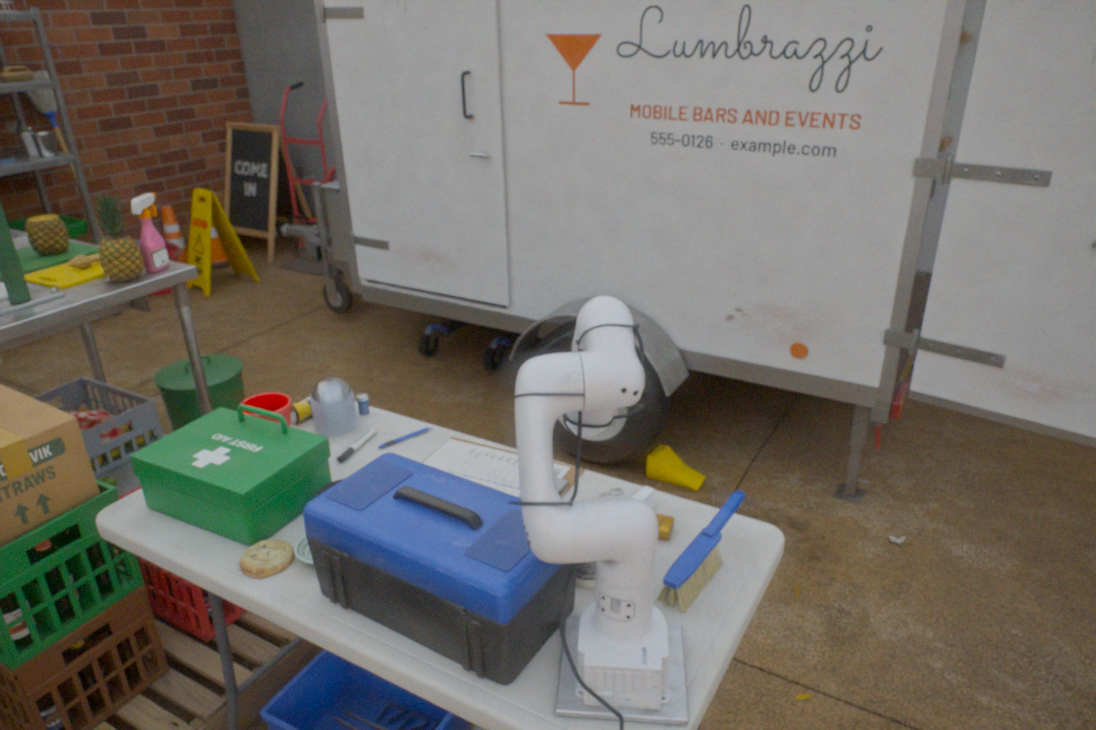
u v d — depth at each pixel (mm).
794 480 2924
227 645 1736
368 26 2984
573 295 3000
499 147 2889
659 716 1071
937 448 3107
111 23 4799
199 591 2007
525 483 1025
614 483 1606
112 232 2298
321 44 3164
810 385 2644
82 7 4641
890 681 2068
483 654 1129
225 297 4893
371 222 3355
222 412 1664
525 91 2780
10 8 4328
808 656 2150
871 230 2364
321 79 5322
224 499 1418
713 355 2788
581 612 1271
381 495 1264
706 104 2474
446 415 3440
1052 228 2090
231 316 4592
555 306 3062
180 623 2102
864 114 2257
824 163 2361
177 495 1487
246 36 5523
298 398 3619
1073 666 2103
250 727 1980
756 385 3638
